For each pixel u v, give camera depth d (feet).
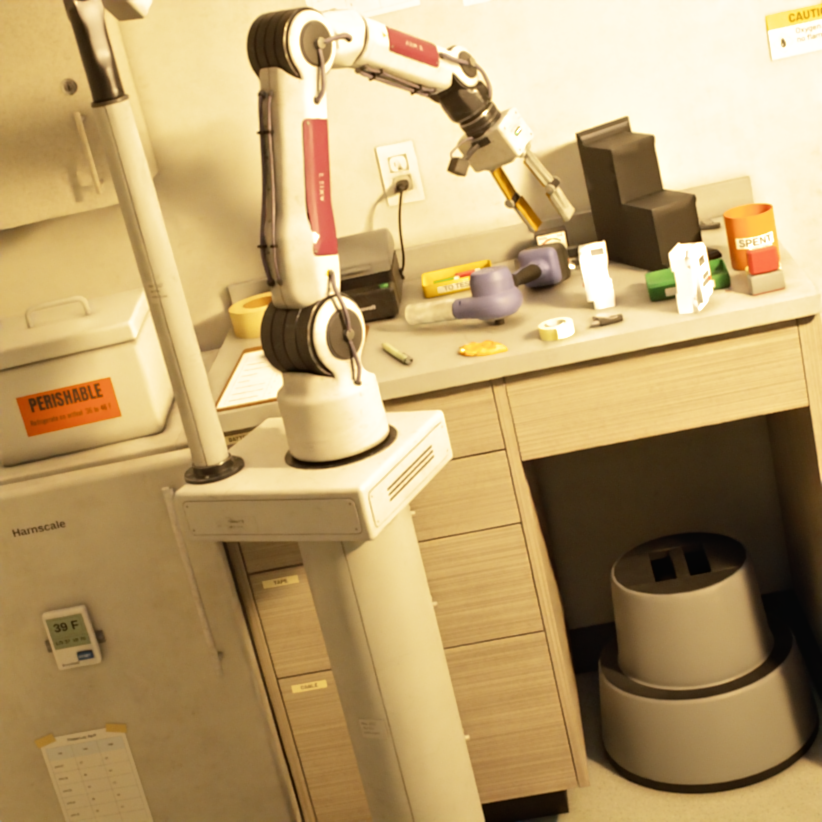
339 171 9.831
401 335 8.904
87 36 6.914
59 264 10.097
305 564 7.634
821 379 8.201
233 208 9.934
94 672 8.787
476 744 9.005
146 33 9.588
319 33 7.114
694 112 9.631
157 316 7.330
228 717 8.853
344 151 9.788
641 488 10.473
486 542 8.580
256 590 8.727
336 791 9.144
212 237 10.002
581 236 9.841
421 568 7.700
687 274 8.060
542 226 9.829
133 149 7.082
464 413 8.334
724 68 9.536
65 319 8.904
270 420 8.197
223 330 10.207
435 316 8.754
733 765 9.251
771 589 10.686
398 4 9.473
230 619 8.646
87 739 8.927
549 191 8.226
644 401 8.276
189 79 9.672
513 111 8.106
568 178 9.794
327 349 7.223
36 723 8.910
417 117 9.701
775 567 10.630
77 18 6.888
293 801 9.099
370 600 7.510
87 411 8.694
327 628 7.683
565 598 10.764
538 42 9.523
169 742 8.921
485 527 8.550
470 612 8.725
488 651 8.803
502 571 8.635
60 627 8.623
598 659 10.899
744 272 8.582
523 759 9.027
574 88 9.608
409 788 7.850
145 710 8.857
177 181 9.889
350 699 7.781
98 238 10.030
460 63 7.901
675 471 10.423
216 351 10.060
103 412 8.699
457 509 8.520
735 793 9.262
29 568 8.585
